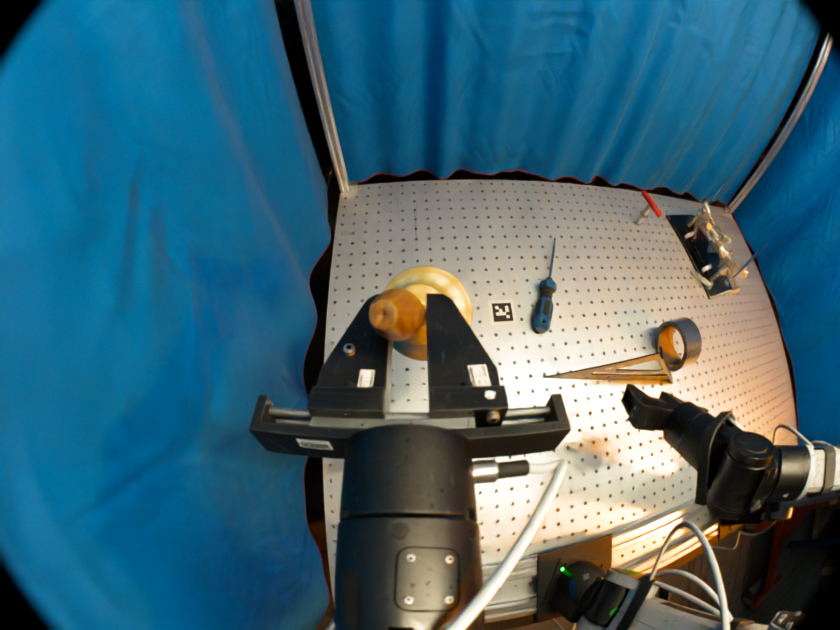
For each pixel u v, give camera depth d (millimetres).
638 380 511
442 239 640
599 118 551
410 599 74
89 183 102
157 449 169
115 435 129
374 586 79
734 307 568
